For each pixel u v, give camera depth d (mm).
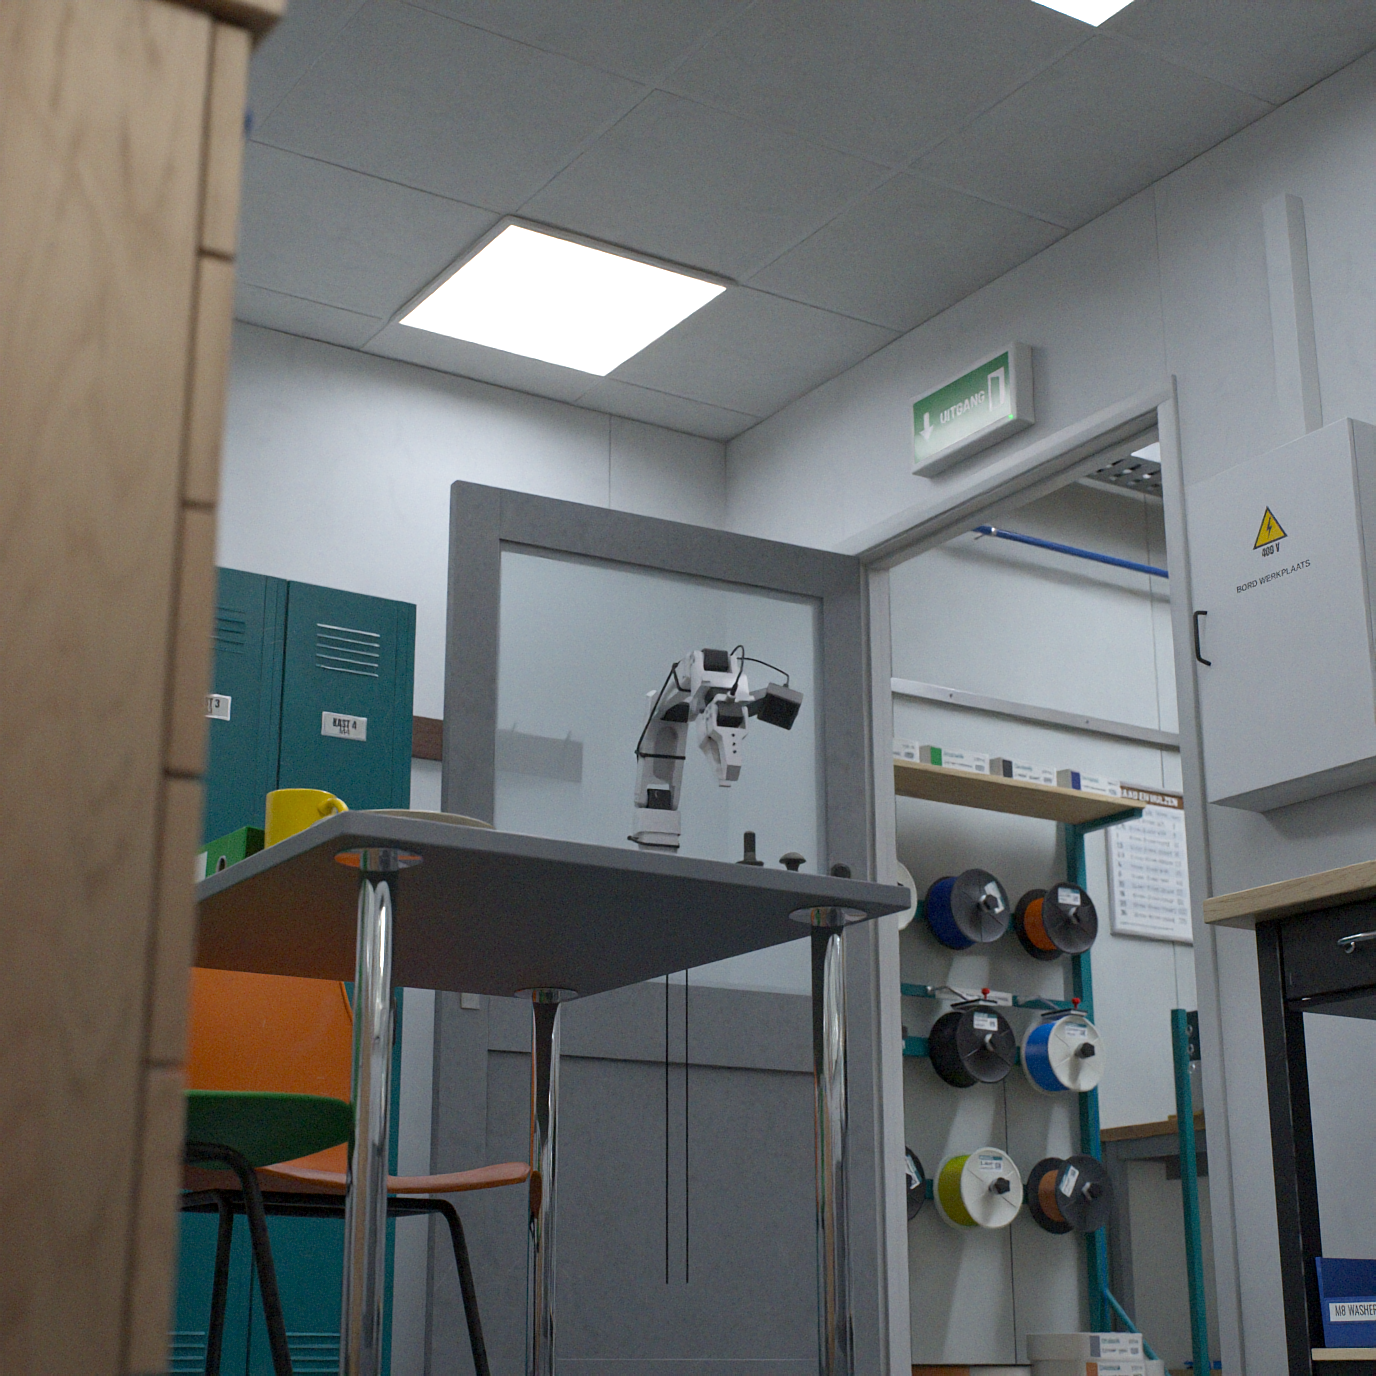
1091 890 6383
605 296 5207
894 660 6198
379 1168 2180
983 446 5064
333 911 2560
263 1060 3243
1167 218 4681
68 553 956
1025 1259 5934
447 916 2589
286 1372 2212
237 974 3274
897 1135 5124
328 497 5370
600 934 2696
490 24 4177
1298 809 4126
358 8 4134
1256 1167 4081
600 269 5079
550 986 3060
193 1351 4195
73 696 942
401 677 4780
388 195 4783
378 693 4742
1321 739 3925
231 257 1037
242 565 5205
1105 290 4815
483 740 4821
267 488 5289
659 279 5126
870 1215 4977
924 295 5230
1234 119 4496
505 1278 4552
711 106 4455
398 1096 4542
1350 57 4284
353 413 5464
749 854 2484
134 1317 894
